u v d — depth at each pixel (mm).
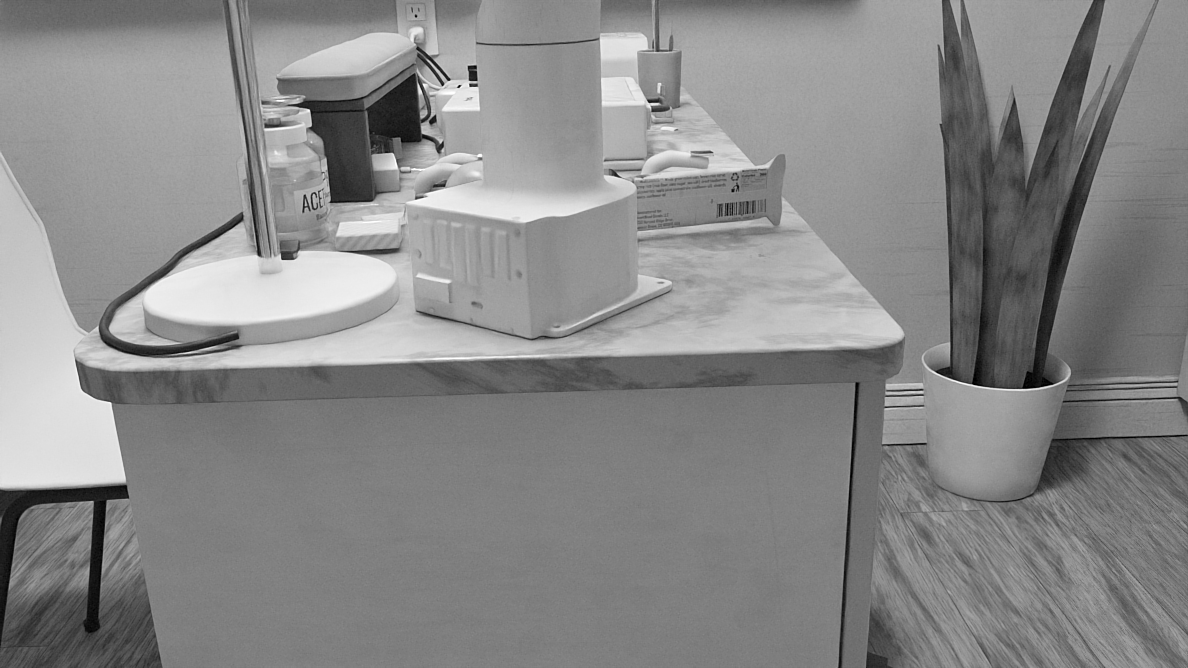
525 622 718
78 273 2090
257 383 636
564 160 676
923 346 2162
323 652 724
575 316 671
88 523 2009
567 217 646
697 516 692
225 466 676
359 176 1047
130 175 2026
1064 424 2208
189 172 2026
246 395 638
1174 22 1953
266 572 703
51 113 1985
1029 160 2036
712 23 1944
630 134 1155
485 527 693
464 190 725
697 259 821
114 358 649
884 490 2040
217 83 1970
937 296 2126
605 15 1937
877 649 1577
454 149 1159
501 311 667
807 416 669
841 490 687
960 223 1867
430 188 1049
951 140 1811
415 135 1396
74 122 1991
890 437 2214
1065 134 1754
